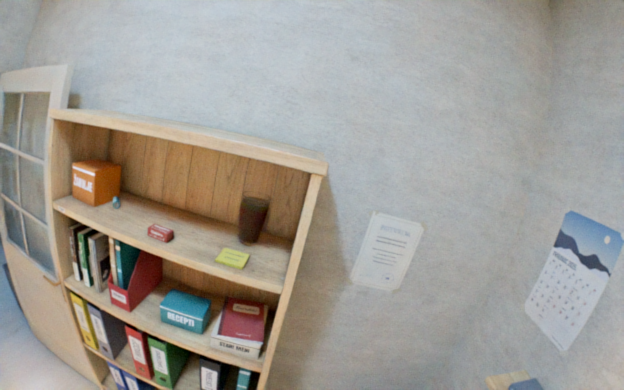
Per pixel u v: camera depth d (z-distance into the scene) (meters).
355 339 1.032
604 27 0.307
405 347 1.036
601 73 0.401
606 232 0.405
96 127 0.777
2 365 0.649
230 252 0.701
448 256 0.916
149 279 0.856
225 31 0.769
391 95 0.795
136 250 0.795
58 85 0.661
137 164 0.890
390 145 0.835
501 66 0.726
